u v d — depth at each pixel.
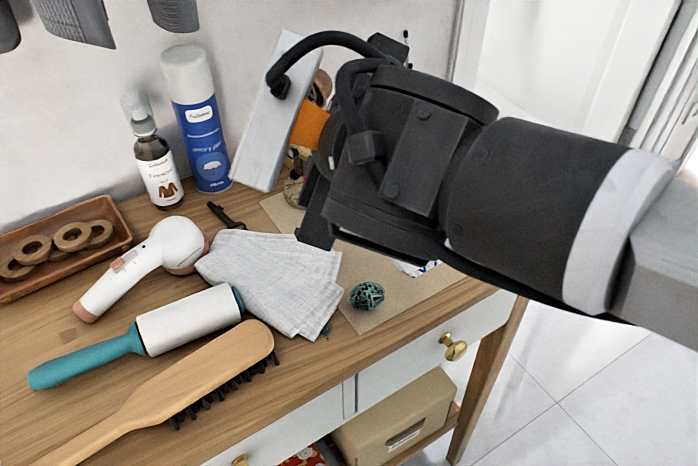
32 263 0.629
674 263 0.148
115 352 0.531
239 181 0.297
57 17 0.443
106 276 0.579
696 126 1.831
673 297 0.151
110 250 0.640
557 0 1.755
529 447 1.277
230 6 0.662
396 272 0.636
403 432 0.982
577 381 1.398
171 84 0.619
